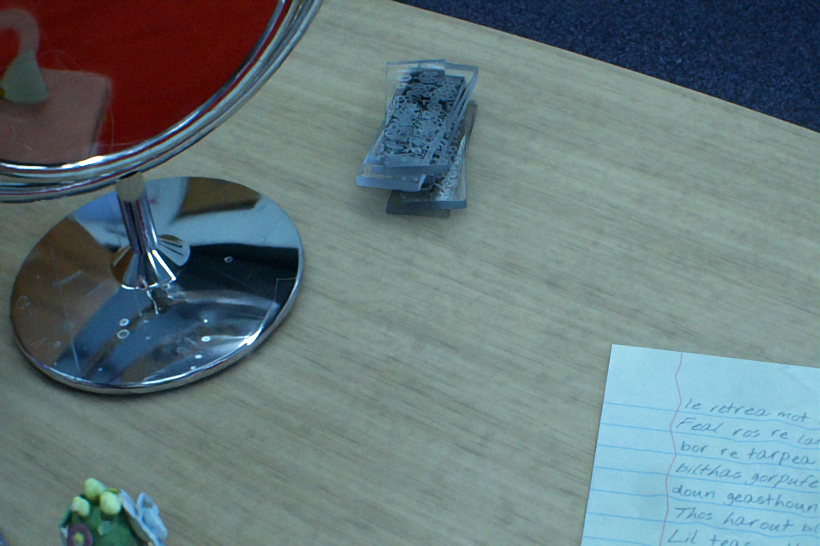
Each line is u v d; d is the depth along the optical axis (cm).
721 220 38.8
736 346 35.1
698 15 184.1
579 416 33.3
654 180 40.1
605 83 43.9
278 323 35.2
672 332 35.4
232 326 34.7
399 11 47.4
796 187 40.0
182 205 38.1
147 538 21.7
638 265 37.3
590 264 37.3
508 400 33.7
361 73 44.3
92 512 21.3
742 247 38.0
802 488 31.6
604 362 34.6
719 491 31.6
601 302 36.2
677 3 186.5
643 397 33.7
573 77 44.2
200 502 31.2
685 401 33.6
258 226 37.5
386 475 31.9
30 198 31.7
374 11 47.4
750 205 39.3
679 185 40.0
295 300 36.2
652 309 36.1
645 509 31.2
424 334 35.3
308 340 35.1
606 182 40.0
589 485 31.7
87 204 38.5
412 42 45.8
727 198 39.6
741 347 35.1
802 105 168.2
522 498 31.4
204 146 41.4
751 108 167.3
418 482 31.7
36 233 38.4
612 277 37.0
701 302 36.3
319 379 34.1
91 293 35.3
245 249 36.7
